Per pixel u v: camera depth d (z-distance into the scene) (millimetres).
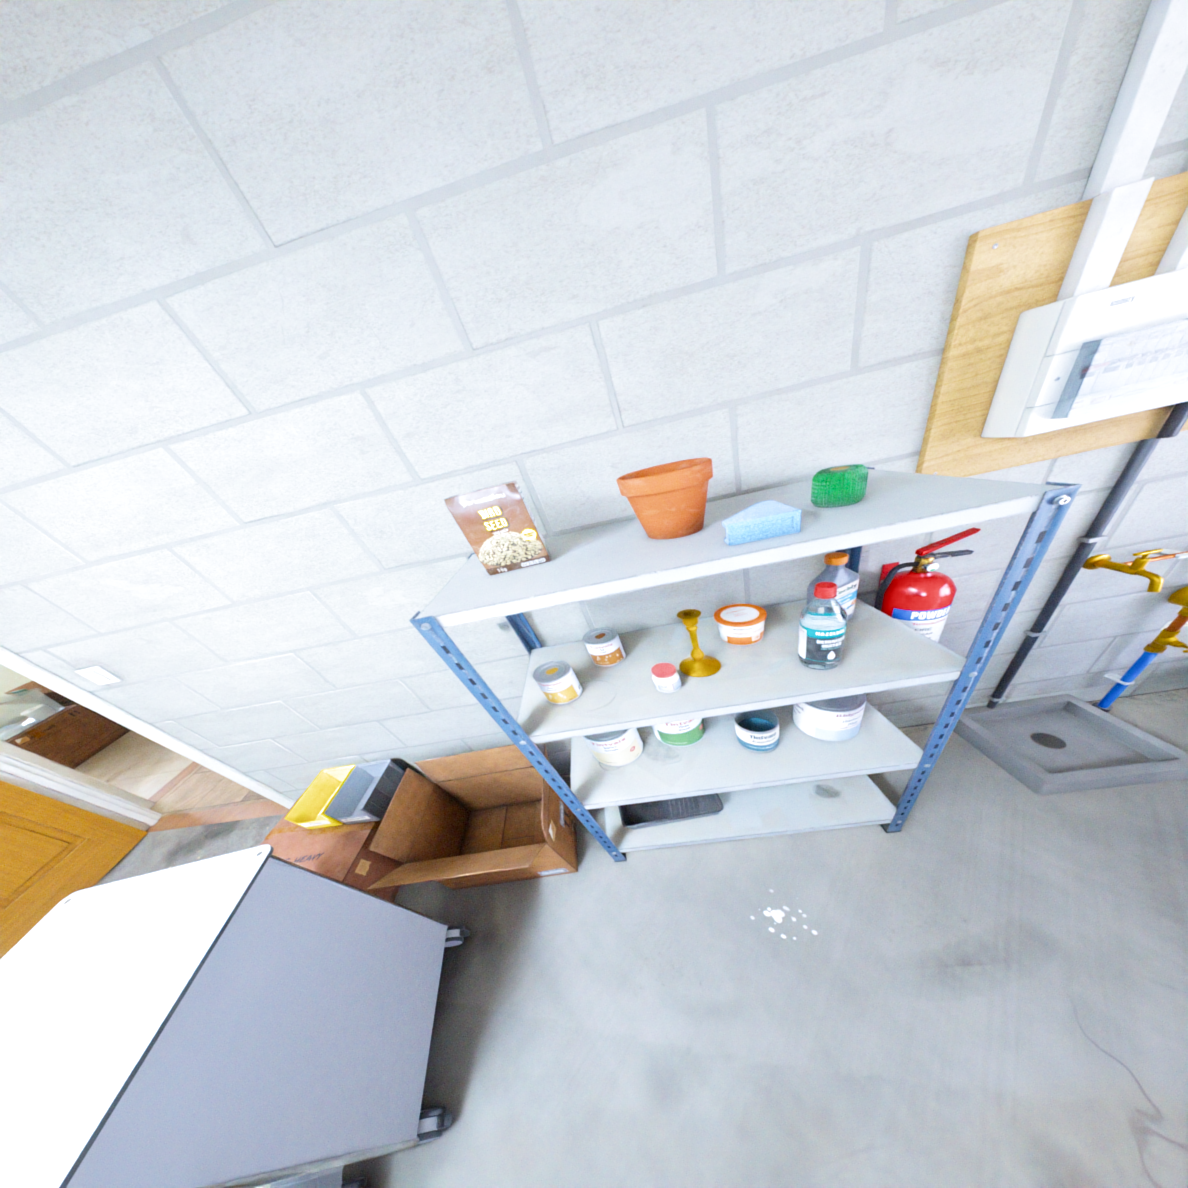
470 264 594
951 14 462
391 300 620
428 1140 789
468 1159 786
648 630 1061
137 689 1218
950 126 518
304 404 713
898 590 895
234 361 667
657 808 1294
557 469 802
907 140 525
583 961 1041
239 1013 598
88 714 2879
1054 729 1301
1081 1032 756
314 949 745
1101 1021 763
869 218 573
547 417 736
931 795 1226
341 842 1289
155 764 2508
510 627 1081
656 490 565
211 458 770
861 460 806
